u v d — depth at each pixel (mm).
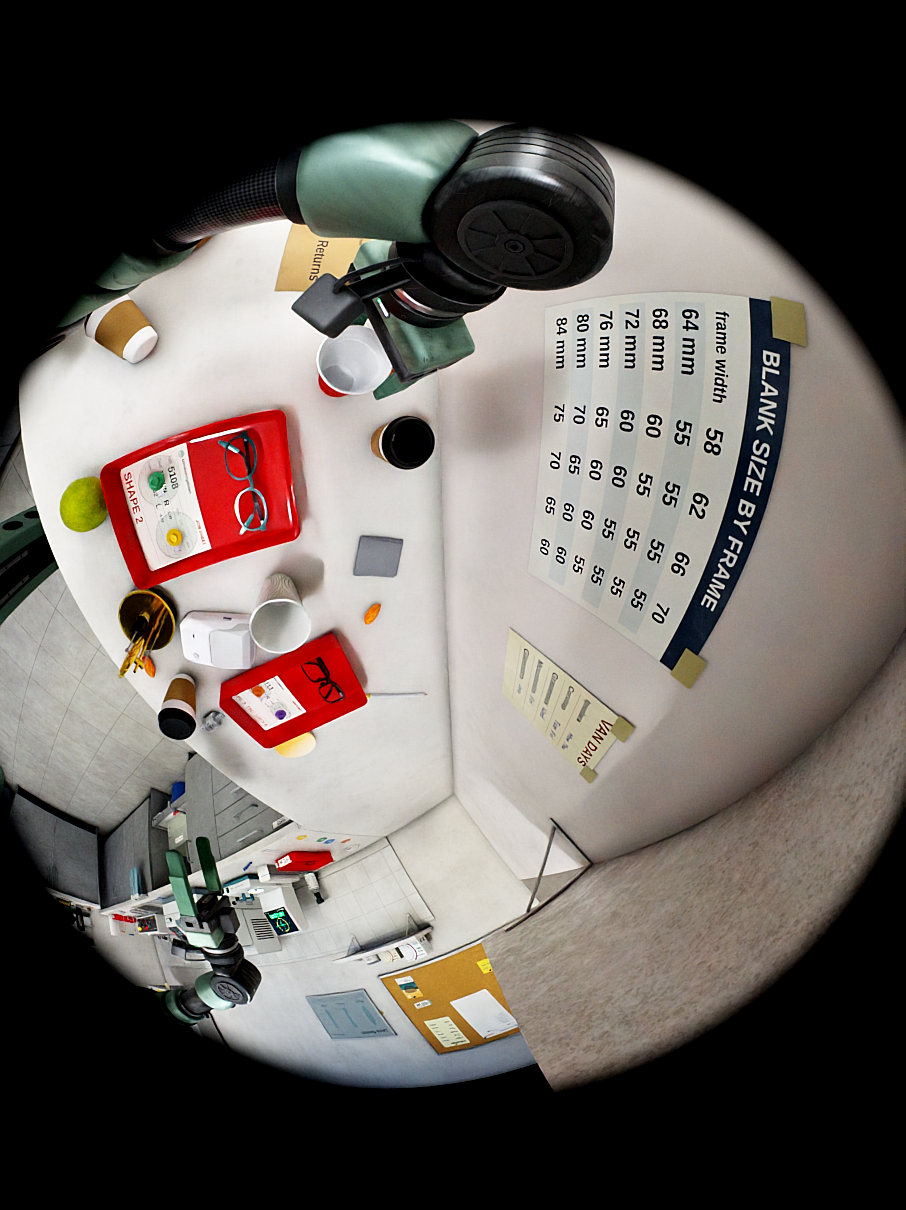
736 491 116
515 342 209
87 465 125
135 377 117
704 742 181
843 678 66
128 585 234
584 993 60
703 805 181
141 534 219
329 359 236
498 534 366
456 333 133
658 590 198
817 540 75
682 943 54
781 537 98
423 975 620
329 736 606
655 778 239
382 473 386
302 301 62
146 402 147
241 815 855
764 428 81
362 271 55
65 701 559
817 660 86
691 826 193
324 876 1086
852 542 52
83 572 173
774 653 118
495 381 259
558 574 296
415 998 515
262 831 786
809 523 77
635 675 244
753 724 136
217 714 399
